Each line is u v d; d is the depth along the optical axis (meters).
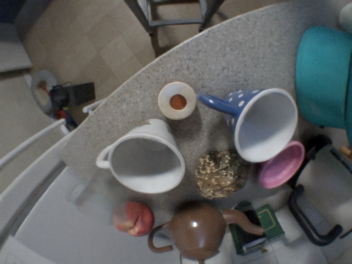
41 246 0.091
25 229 0.084
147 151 0.194
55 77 0.879
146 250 0.287
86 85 0.870
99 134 0.195
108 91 1.021
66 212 0.180
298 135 0.201
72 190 0.223
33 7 0.460
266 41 0.131
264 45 0.134
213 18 0.762
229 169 0.193
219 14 0.742
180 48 0.142
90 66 0.909
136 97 0.170
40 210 0.132
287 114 0.111
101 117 0.182
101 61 0.899
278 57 0.140
